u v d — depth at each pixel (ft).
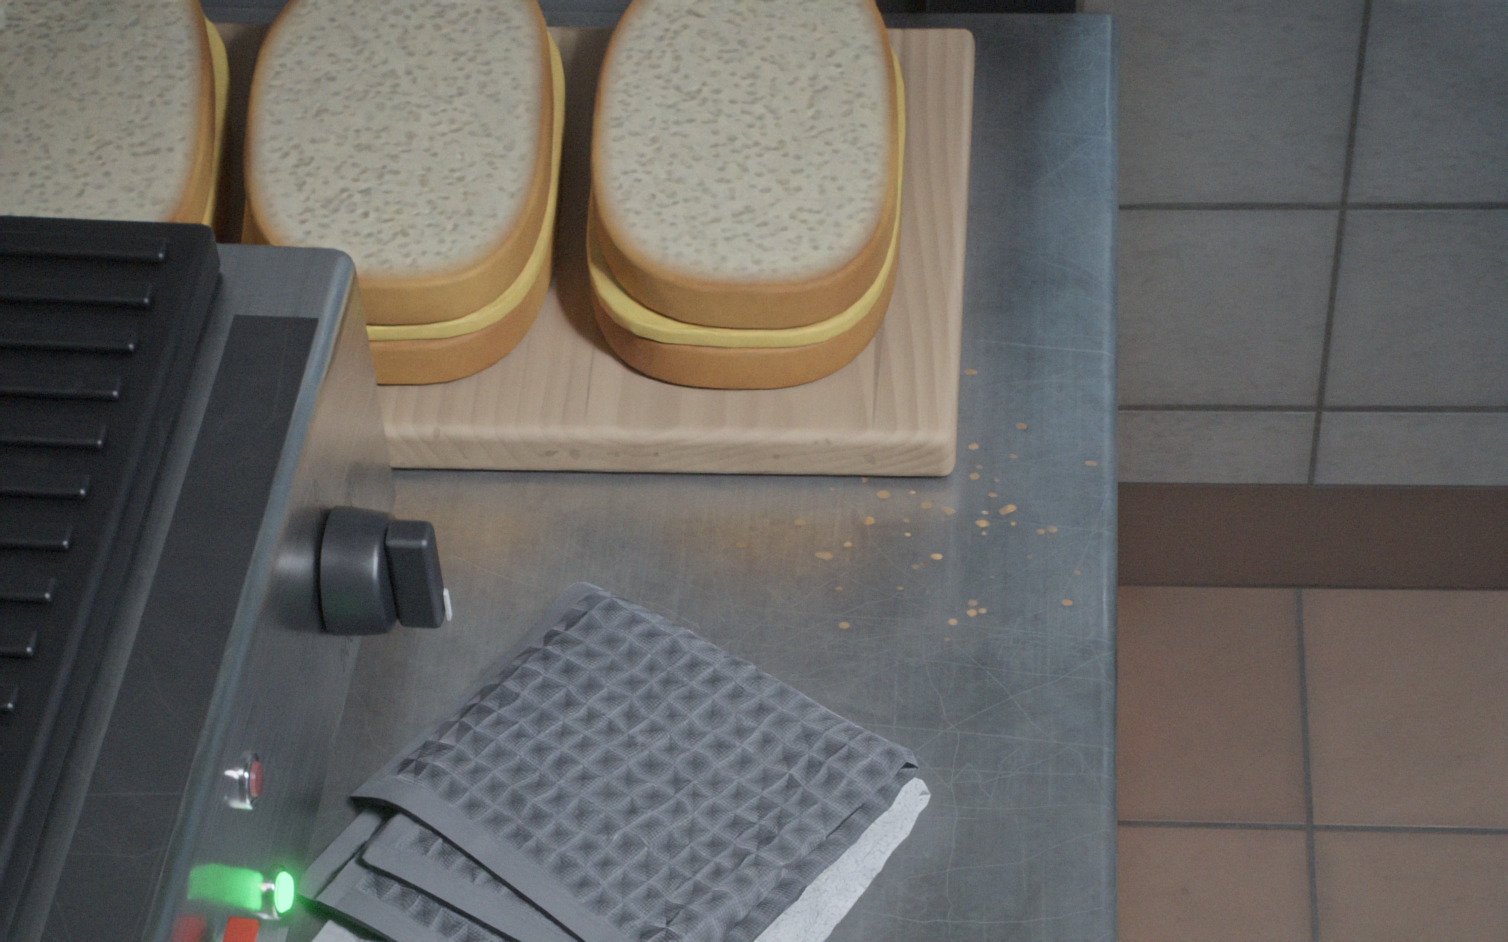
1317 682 6.795
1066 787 2.697
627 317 2.917
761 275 2.873
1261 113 6.079
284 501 2.484
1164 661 6.853
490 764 2.666
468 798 2.643
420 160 2.995
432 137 3.017
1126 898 6.448
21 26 3.144
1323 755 6.665
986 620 2.824
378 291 2.888
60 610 2.342
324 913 2.646
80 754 2.315
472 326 2.931
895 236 2.987
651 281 2.888
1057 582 2.849
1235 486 6.765
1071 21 3.358
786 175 2.961
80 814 2.277
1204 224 6.274
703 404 2.938
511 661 2.763
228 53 3.298
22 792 2.234
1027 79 3.302
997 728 2.743
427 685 2.804
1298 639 6.876
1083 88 3.288
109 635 2.389
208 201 3.053
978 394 3.008
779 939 2.555
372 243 2.922
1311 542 6.868
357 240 2.925
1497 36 5.928
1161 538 6.888
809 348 2.916
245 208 3.037
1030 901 2.621
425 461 2.959
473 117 3.033
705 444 2.921
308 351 2.578
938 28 3.362
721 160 2.974
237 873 2.387
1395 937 6.357
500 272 2.918
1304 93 6.041
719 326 2.896
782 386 2.941
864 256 2.890
